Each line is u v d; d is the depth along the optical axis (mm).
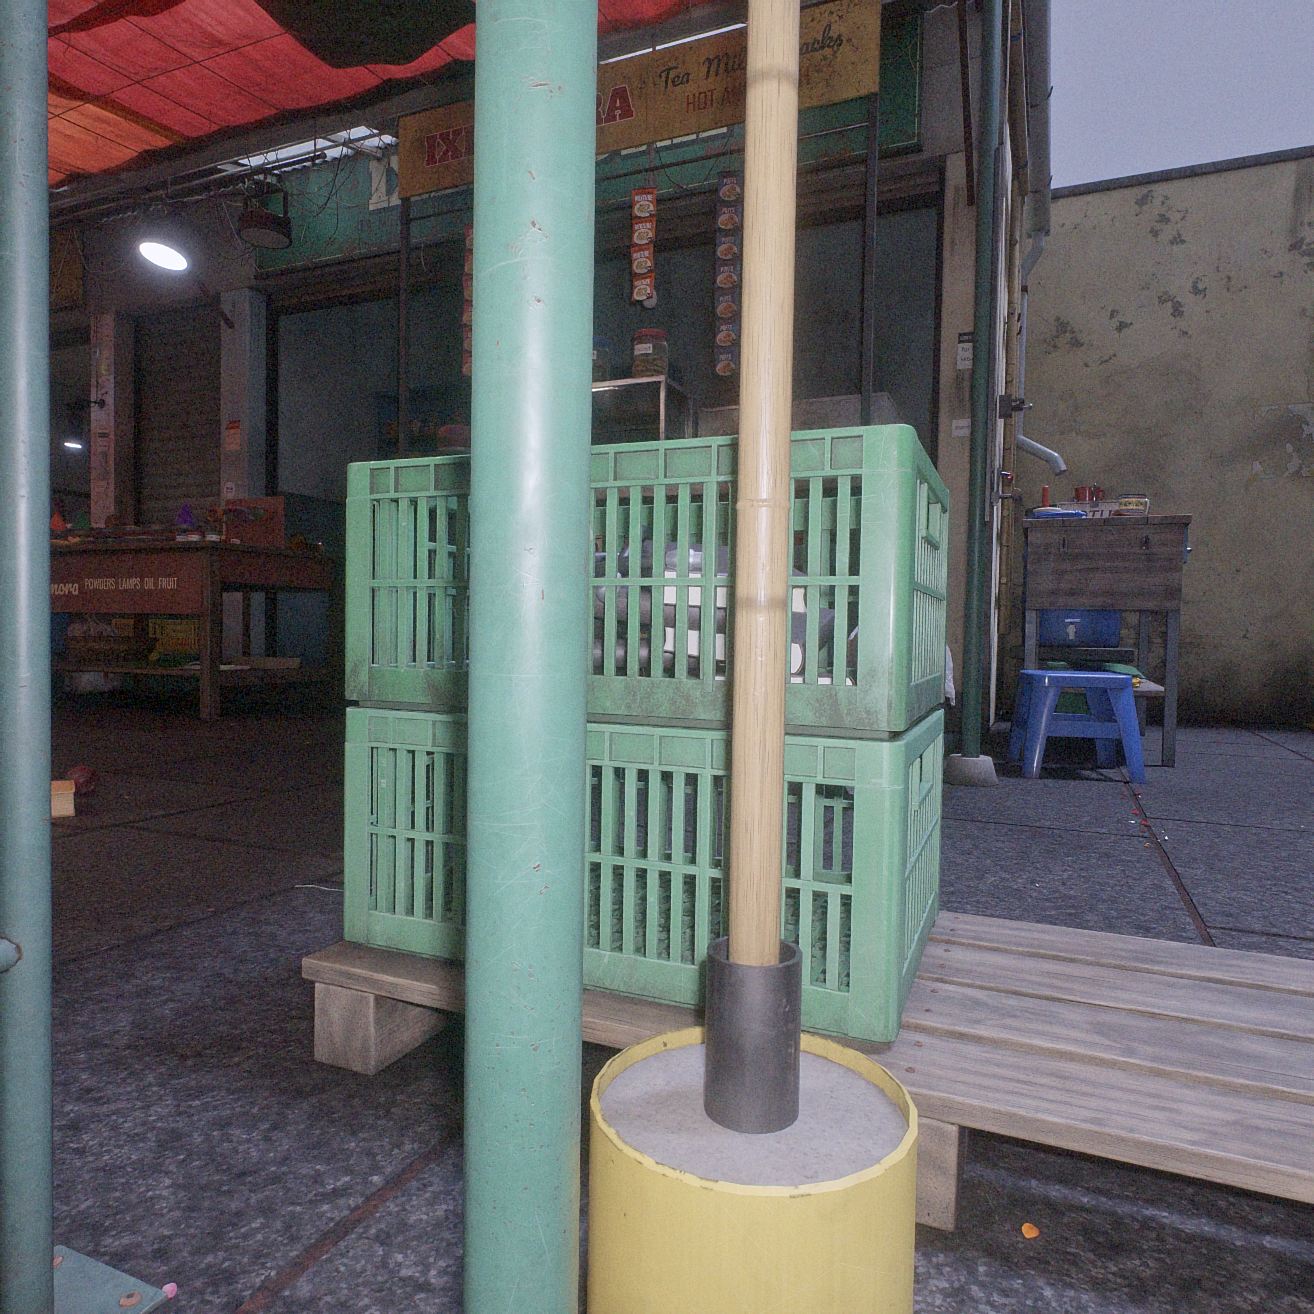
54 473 9005
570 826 349
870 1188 414
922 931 826
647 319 5723
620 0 3279
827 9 2553
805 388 5320
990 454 2418
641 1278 423
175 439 5876
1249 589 4443
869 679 652
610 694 736
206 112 4074
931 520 850
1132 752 2517
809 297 5298
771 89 456
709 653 699
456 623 795
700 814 710
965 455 3738
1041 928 944
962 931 930
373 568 6425
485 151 337
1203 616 4524
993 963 841
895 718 647
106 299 5863
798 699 675
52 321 6087
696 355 5594
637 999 745
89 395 9307
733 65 2669
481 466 341
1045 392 4795
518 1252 344
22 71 472
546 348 334
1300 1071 639
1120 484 4661
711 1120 474
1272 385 4385
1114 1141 559
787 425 466
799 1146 452
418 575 810
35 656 485
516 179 331
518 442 334
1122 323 4641
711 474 695
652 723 733
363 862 837
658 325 5693
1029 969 828
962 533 3750
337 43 3476
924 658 793
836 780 663
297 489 5759
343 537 6144
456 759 799
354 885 842
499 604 337
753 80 461
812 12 2571
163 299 5647
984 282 2412
